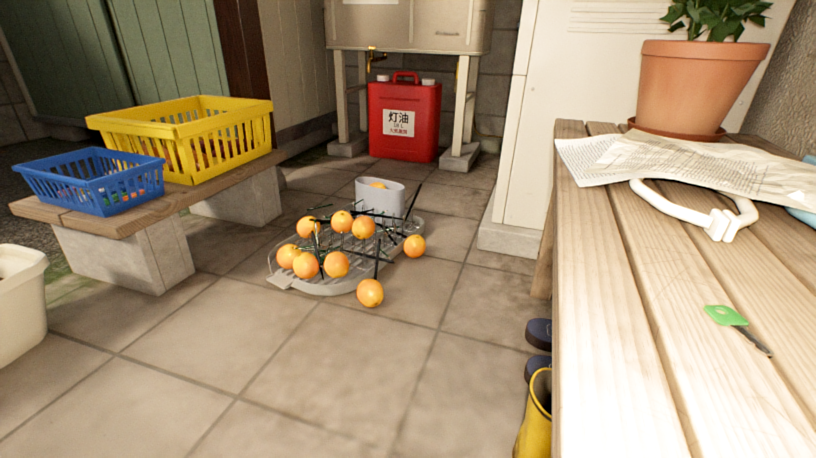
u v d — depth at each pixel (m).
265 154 1.266
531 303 0.959
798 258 0.359
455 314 0.917
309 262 0.964
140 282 0.945
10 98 2.010
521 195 1.106
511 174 1.090
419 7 1.597
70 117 2.013
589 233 0.394
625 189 0.506
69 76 1.887
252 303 0.937
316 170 1.799
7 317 0.736
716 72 0.641
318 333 0.851
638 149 0.593
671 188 0.513
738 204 0.434
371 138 1.953
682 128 0.706
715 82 0.650
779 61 0.825
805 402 0.222
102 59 1.768
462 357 0.798
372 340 0.836
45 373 0.739
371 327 0.872
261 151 1.247
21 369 0.747
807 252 0.369
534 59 0.943
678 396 0.227
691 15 0.672
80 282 0.996
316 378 0.743
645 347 0.253
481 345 0.830
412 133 1.872
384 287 1.006
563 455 0.189
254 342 0.822
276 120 1.737
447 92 2.042
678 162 0.539
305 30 1.828
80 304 0.920
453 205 1.480
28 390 0.705
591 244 0.374
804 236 0.399
